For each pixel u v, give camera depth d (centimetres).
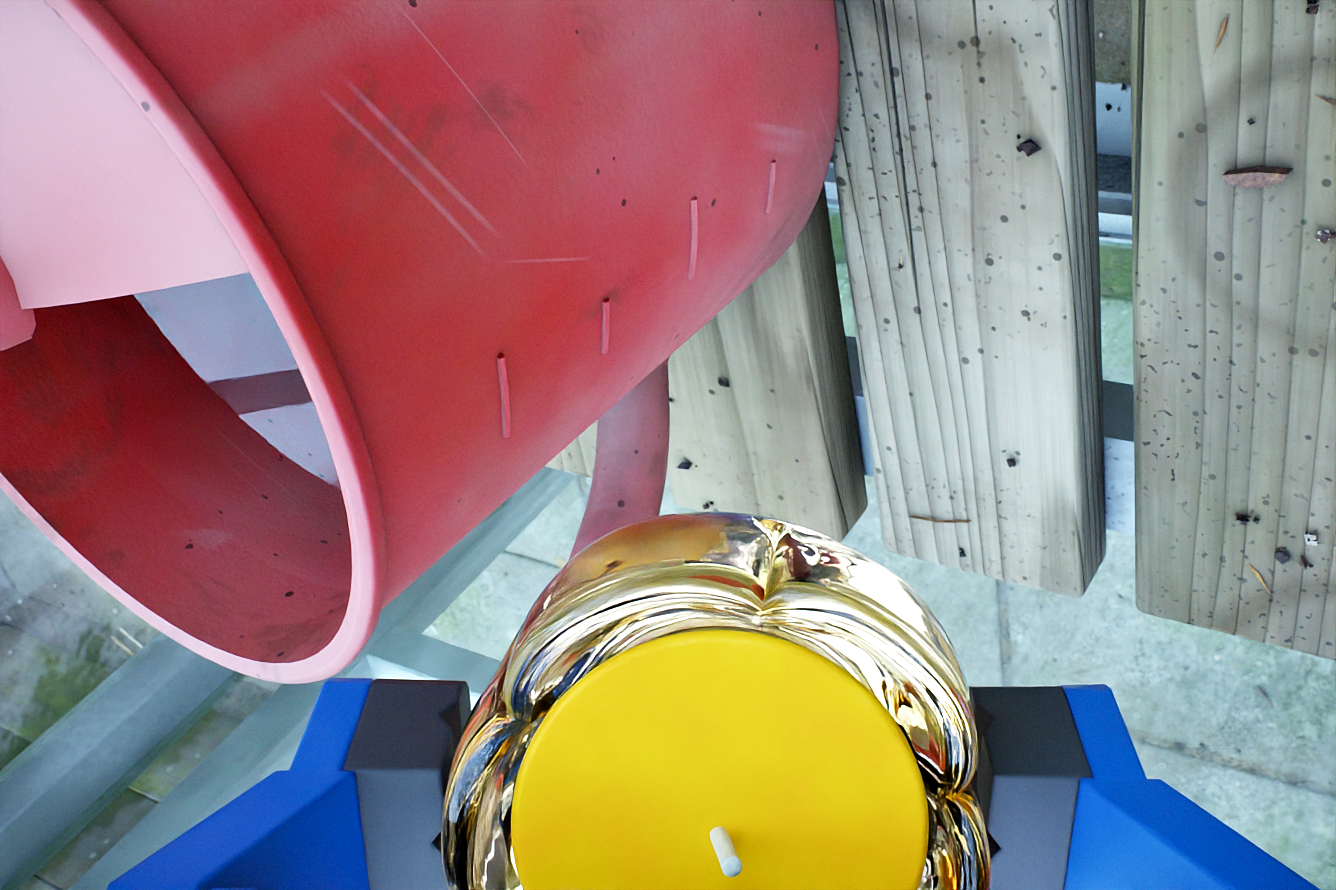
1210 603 30.8
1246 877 13.0
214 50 18.0
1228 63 24.3
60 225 19.0
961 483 32.6
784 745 13.6
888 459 33.3
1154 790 14.2
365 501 19.8
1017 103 26.7
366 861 15.0
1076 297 28.7
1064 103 26.3
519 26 21.2
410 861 15.0
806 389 33.5
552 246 22.0
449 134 20.2
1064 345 29.1
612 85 22.5
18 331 20.3
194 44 17.9
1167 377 28.3
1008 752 14.7
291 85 18.6
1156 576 31.2
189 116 17.4
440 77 20.1
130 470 26.8
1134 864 13.9
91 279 19.2
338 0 19.3
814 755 13.7
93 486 26.3
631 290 24.1
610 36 22.4
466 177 20.4
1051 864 14.9
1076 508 31.4
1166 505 30.0
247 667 24.5
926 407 31.9
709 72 24.3
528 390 22.7
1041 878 14.9
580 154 22.1
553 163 21.7
